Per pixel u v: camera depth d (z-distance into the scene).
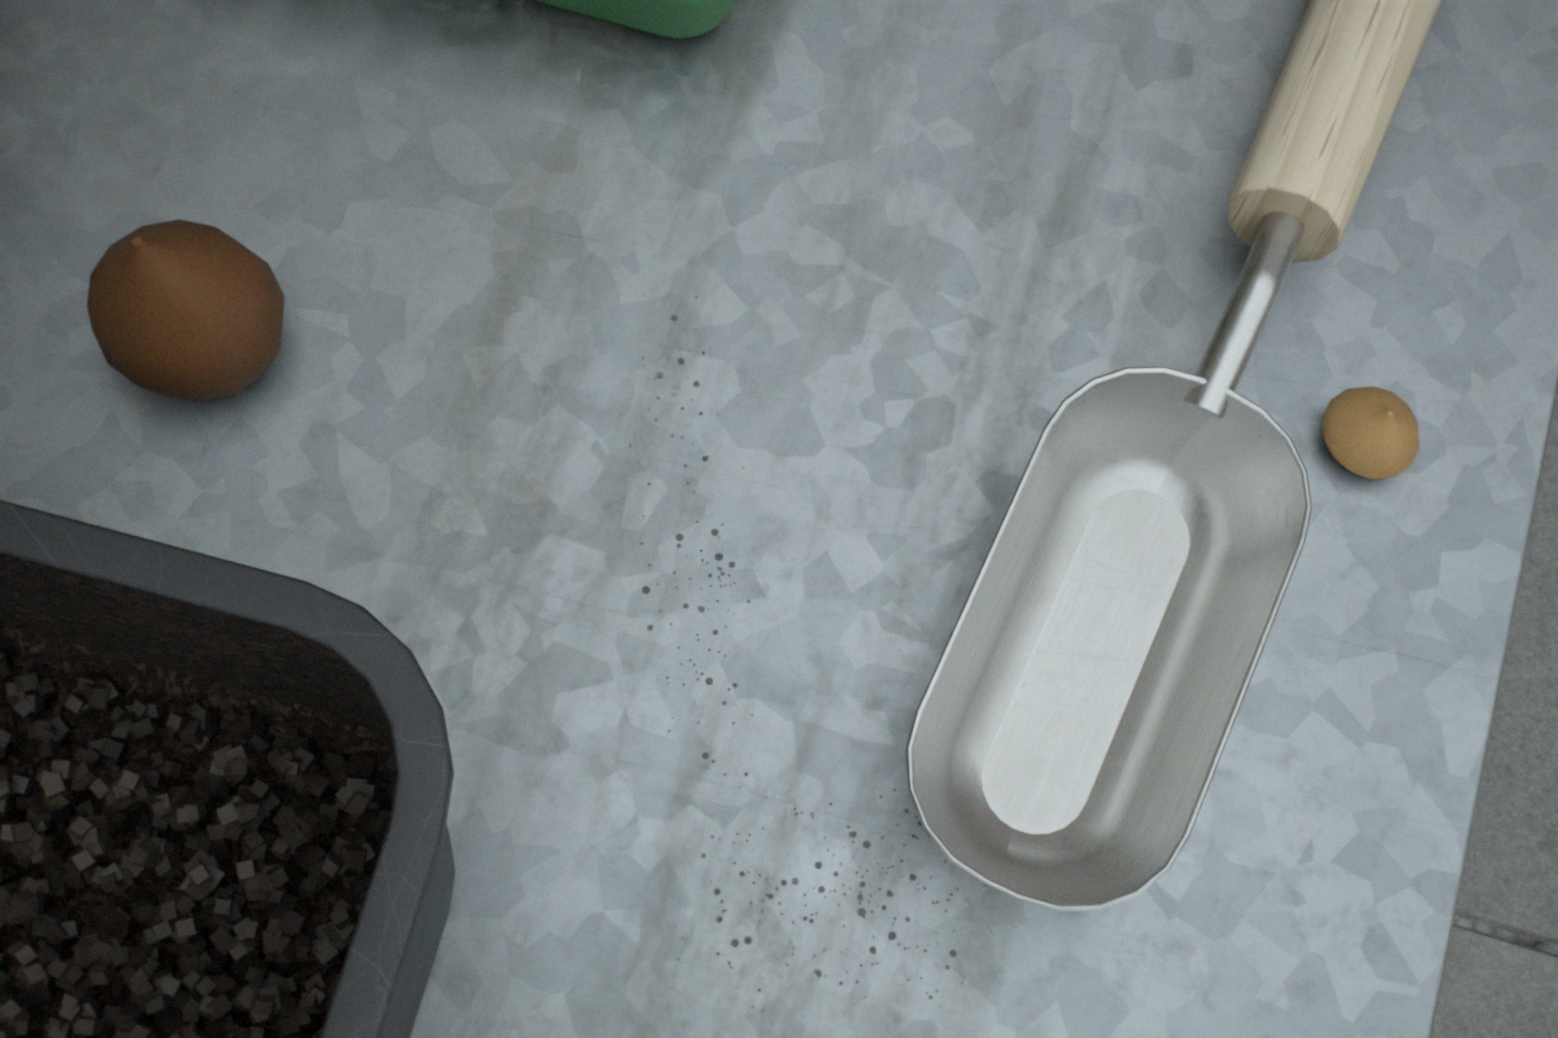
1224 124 0.473
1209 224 0.465
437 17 0.478
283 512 0.440
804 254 0.461
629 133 0.469
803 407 0.449
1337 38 0.439
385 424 0.446
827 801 0.422
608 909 0.414
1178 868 0.419
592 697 0.428
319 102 0.470
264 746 0.368
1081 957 0.413
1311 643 0.434
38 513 0.314
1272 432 0.419
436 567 0.436
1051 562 0.434
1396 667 0.433
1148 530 0.439
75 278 0.456
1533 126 0.474
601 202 0.464
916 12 0.481
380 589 0.435
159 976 0.345
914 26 0.479
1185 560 0.437
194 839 0.361
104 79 0.471
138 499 0.440
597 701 0.428
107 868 0.356
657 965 0.411
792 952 0.412
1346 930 0.416
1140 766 0.417
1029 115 0.473
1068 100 0.474
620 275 0.458
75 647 0.373
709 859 0.418
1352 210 0.435
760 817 0.421
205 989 0.345
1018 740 0.422
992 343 0.455
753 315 0.456
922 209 0.465
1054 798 0.419
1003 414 0.449
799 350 0.453
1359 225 0.465
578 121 0.470
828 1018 0.409
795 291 0.458
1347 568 0.440
